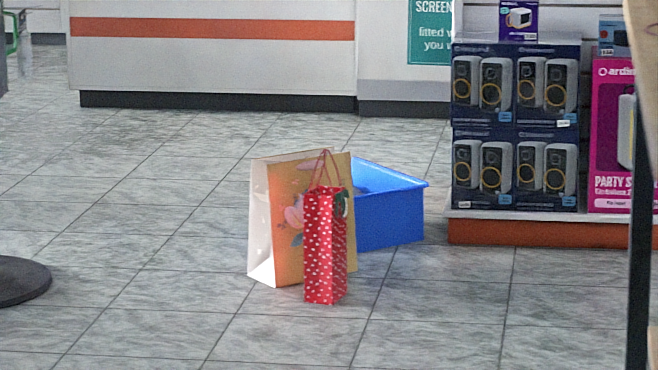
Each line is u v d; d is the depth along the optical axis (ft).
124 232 15.404
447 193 16.767
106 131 19.922
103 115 20.893
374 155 18.511
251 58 20.798
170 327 12.689
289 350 12.150
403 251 14.699
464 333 12.493
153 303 13.282
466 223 14.869
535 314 12.926
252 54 20.783
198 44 20.860
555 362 11.852
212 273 14.085
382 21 20.152
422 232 15.038
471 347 12.182
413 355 12.022
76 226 15.628
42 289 13.557
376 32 20.198
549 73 14.439
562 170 14.644
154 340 12.395
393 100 20.548
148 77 21.073
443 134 19.589
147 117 20.743
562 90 14.458
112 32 20.983
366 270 14.134
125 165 18.126
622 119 14.458
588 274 13.965
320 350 12.145
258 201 13.771
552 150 14.612
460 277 13.911
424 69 20.221
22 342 12.375
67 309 13.148
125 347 12.246
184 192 16.900
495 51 14.467
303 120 20.476
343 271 13.372
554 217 14.677
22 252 14.770
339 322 12.773
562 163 14.628
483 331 12.535
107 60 21.101
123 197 16.716
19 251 14.803
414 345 12.236
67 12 21.023
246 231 15.402
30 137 19.618
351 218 14.018
